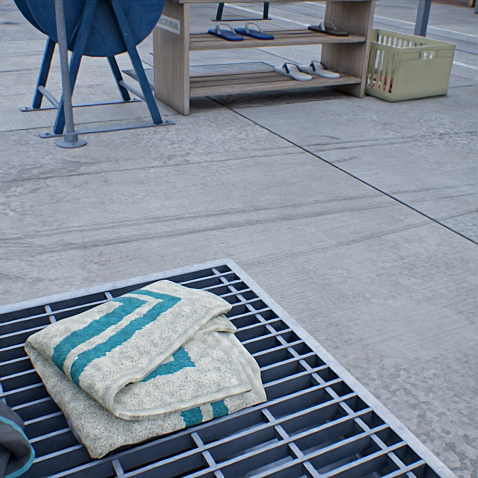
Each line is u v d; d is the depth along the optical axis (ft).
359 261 4.644
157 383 1.706
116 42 7.106
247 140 7.222
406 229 5.186
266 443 1.886
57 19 6.236
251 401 1.758
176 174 6.136
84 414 1.598
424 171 6.496
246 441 1.669
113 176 6.021
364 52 9.012
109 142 6.959
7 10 16.846
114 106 8.351
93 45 6.999
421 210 5.561
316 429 1.682
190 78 8.731
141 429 1.602
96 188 5.731
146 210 5.329
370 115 8.444
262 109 8.509
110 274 4.329
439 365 3.548
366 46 8.960
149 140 7.080
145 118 7.886
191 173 6.177
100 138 7.076
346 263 4.608
